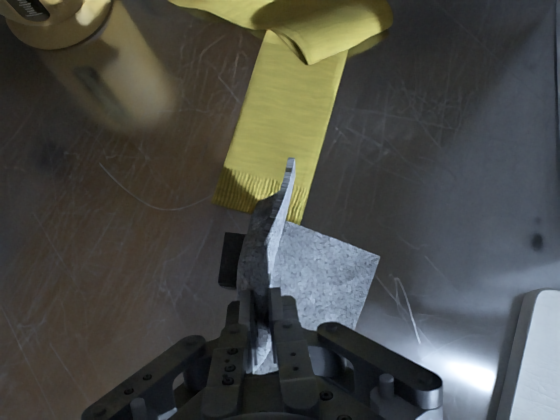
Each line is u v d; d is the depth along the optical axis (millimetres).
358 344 199
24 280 336
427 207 323
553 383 274
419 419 169
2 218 349
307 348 191
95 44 377
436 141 333
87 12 369
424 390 170
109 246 336
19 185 354
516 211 317
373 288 313
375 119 341
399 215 323
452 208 321
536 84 336
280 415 128
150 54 371
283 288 309
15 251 342
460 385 295
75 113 364
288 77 353
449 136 333
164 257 331
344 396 173
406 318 307
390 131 338
